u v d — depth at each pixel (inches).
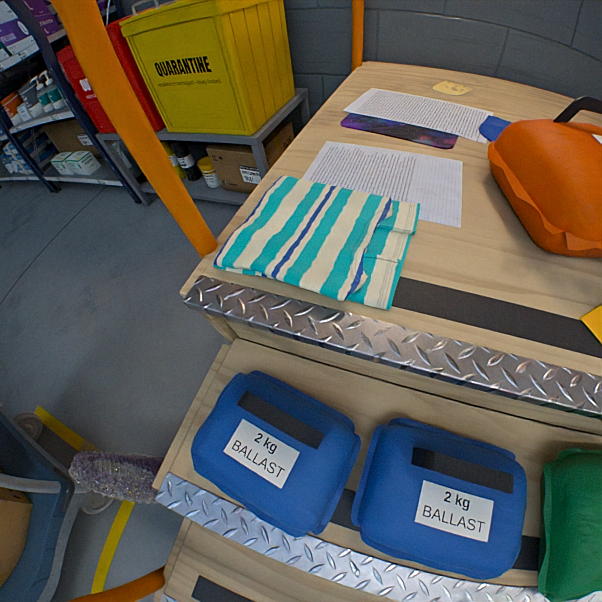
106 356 32.98
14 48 22.41
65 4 4.30
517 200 14.78
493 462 12.31
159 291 38.37
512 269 13.50
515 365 10.72
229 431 13.32
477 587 11.03
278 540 12.79
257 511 12.60
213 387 17.40
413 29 29.09
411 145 20.38
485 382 10.42
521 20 23.67
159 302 37.31
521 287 12.88
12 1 17.98
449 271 13.55
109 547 21.41
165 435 27.77
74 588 17.61
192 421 16.40
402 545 10.91
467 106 24.72
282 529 12.28
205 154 51.78
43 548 13.33
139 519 23.22
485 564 10.03
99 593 10.25
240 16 22.12
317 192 16.80
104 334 34.77
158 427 28.22
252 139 30.86
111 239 45.26
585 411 9.59
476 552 10.17
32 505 15.92
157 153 9.82
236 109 28.31
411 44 30.71
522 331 11.56
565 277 13.13
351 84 28.43
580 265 13.54
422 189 17.22
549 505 11.62
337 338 11.71
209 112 29.59
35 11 20.13
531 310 12.11
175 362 32.36
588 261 13.68
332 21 30.73
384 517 11.29
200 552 17.18
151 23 20.96
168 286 38.79
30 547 13.60
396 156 19.49
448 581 11.37
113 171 43.80
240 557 17.09
